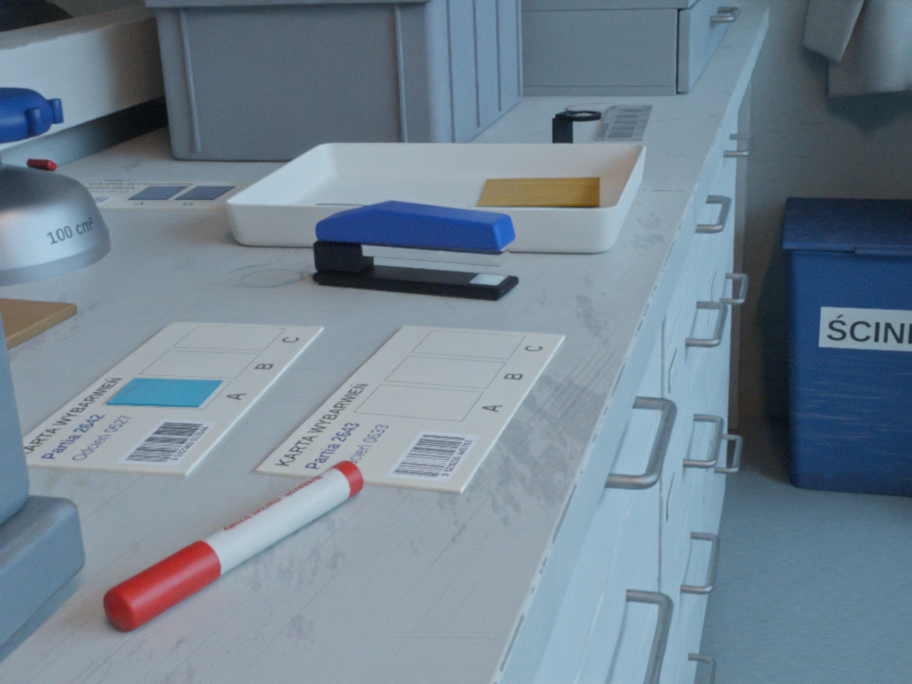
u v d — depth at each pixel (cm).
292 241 96.3
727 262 204.1
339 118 124.6
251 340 76.6
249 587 49.6
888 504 245.9
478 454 59.8
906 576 220.7
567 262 90.1
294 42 123.2
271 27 123.3
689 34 154.0
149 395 68.5
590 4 155.5
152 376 71.5
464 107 130.2
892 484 247.8
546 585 50.8
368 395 67.4
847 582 219.7
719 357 196.5
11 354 76.7
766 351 282.8
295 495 53.4
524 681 47.4
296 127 126.1
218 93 127.1
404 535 53.1
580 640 76.4
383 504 55.8
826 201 260.8
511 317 79.2
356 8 120.4
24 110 91.4
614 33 155.9
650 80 156.7
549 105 154.0
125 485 58.8
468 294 82.8
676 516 136.6
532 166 113.8
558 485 56.9
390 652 45.0
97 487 58.7
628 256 90.9
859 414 243.9
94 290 88.6
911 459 244.7
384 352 73.6
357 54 121.9
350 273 86.5
